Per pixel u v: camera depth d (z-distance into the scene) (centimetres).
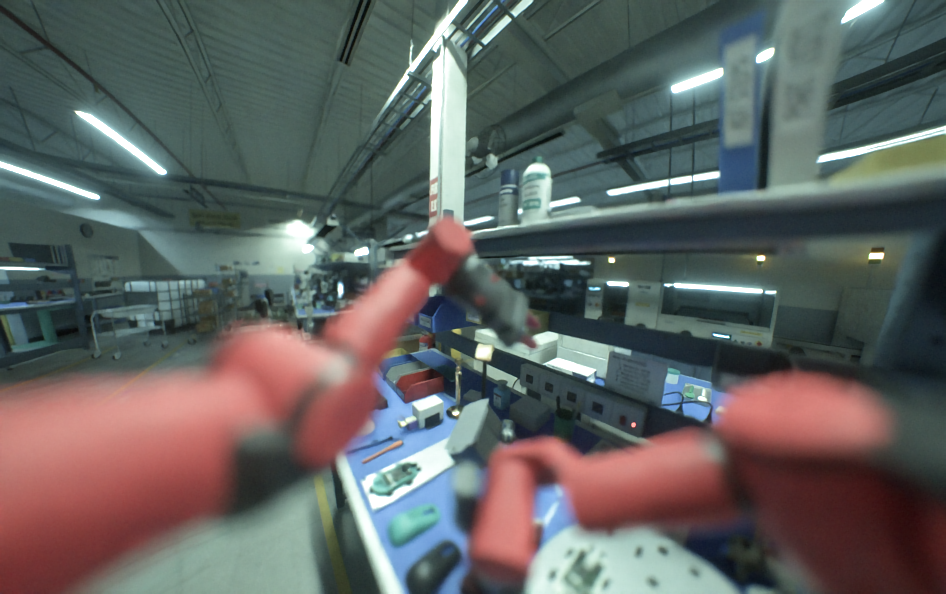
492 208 1090.9
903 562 8.9
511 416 85.3
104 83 299.8
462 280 35.6
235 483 11.1
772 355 42.8
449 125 161.9
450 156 165.9
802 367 39.3
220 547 97.5
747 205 29.3
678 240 37.9
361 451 66.7
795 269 216.7
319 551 102.9
